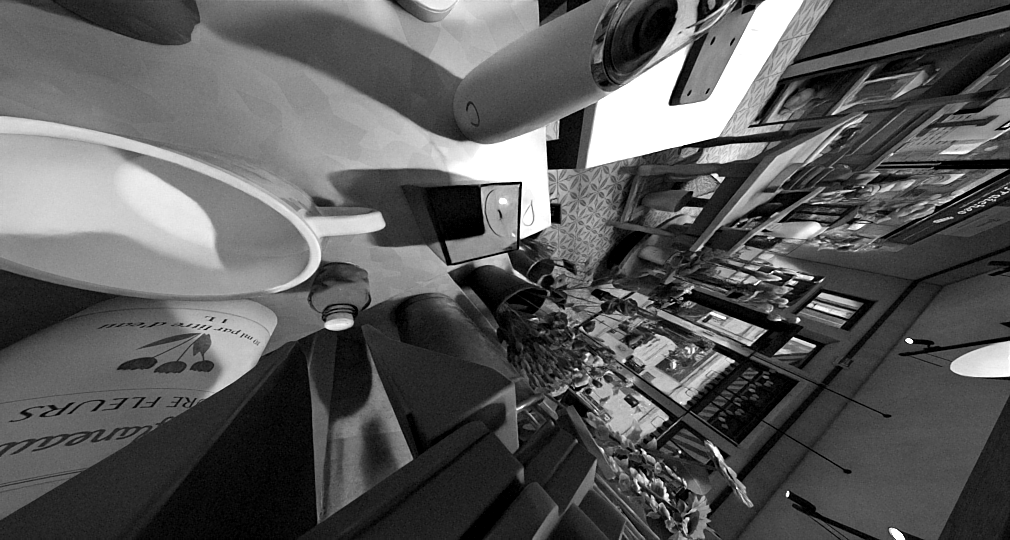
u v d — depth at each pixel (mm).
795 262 4128
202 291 93
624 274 449
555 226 1390
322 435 199
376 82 120
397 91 127
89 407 77
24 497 58
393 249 198
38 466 62
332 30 102
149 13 70
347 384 346
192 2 80
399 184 163
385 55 115
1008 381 1636
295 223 89
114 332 101
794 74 1445
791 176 958
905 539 1028
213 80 96
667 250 1670
